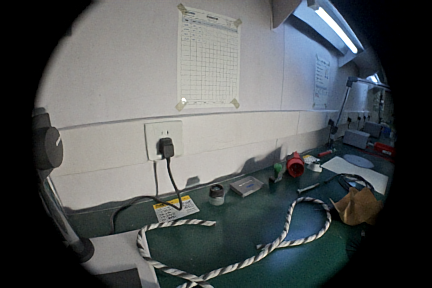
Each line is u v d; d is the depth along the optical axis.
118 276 0.159
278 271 0.201
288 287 0.168
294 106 0.617
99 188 0.329
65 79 0.233
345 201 0.305
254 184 0.450
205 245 0.264
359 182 0.433
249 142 0.480
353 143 0.821
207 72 0.391
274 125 0.519
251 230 0.299
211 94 0.415
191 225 0.313
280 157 0.659
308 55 0.590
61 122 0.250
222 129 0.416
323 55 0.660
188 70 0.366
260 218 0.333
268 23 0.442
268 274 0.198
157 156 0.339
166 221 0.318
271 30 0.453
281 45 0.495
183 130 0.363
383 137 1.104
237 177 0.516
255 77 0.474
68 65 0.228
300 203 0.374
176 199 0.396
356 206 0.264
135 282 0.157
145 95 0.334
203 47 0.366
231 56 0.411
